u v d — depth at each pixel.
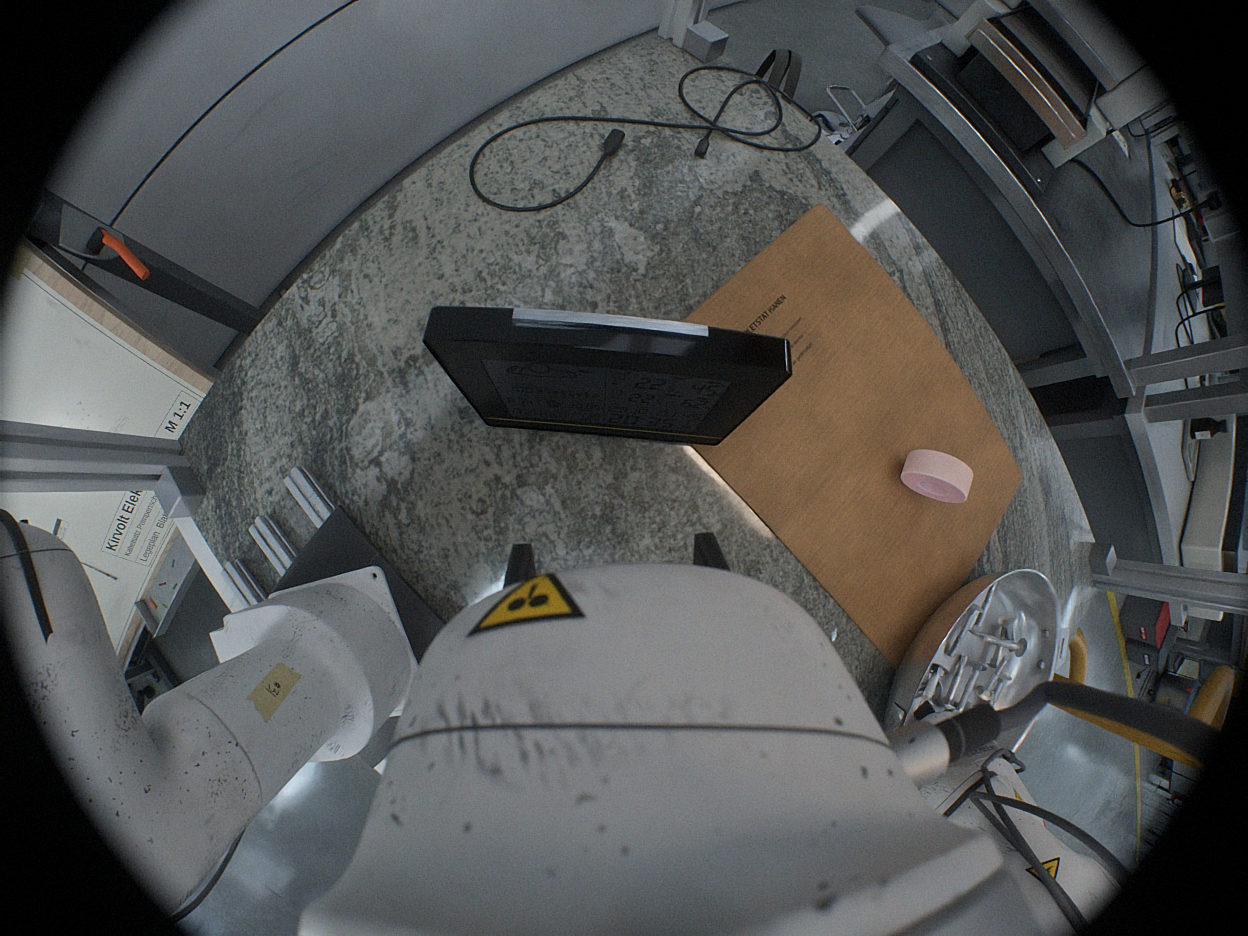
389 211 0.330
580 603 0.053
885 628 0.364
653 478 0.348
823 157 0.385
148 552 0.491
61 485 0.146
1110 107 0.263
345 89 0.723
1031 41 0.288
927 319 0.389
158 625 0.514
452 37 0.809
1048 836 0.107
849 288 0.373
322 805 1.023
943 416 0.381
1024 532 0.398
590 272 0.349
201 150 0.522
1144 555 0.594
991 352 0.401
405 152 1.093
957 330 0.394
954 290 0.397
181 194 0.556
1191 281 0.545
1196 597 0.236
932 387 0.380
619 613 0.051
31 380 0.213
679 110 0.367
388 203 0.330
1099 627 1.475
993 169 0.421
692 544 0.349
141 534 0.468
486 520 0.332
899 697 0.315
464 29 0.808
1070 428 0.631
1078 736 1.456
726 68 0.374
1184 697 1.244
